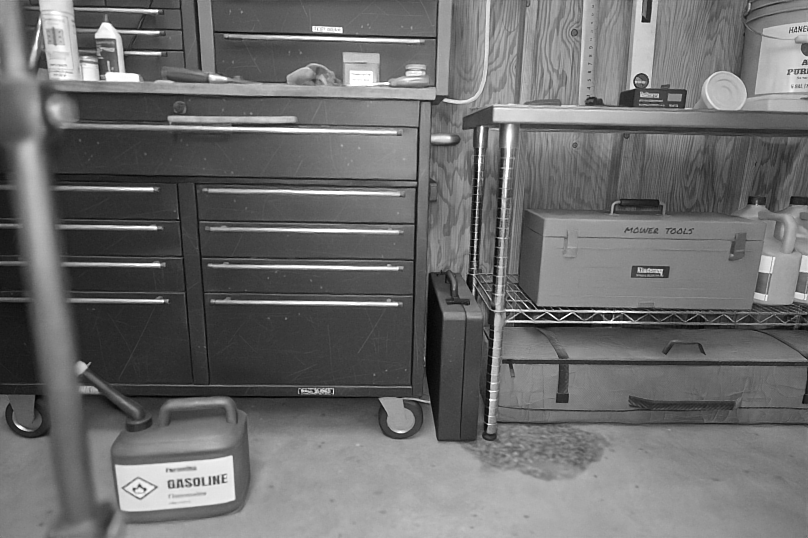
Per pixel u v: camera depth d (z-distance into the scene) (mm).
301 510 1140
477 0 1698
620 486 1244
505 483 1246
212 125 1133
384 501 1174
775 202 1881
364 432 1456
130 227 1190
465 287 1553
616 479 1270
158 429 1099
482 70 1749
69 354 416
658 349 1517
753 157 1752
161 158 1169
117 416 1514
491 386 1392
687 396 1479
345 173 1187
